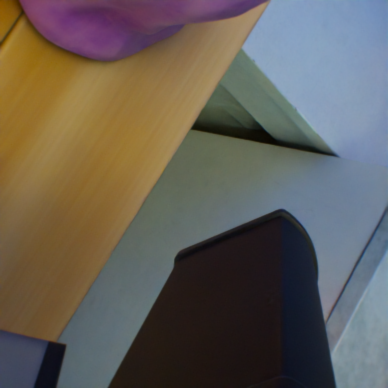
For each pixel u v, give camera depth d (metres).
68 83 0.299
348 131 0.883
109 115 0.316
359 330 0.727
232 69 0.827
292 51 0.790
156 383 0.072
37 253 0.307
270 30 0.762
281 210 0.129
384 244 0.738
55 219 0.309
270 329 0.072
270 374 0.061
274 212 0.130
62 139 0.303
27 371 0.053
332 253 0.785
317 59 0.819
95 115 0.311
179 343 0.081
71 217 0.314
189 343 0.079
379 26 0.880
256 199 0.928
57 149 0.302
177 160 1.115
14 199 0.294
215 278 0.104
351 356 0.727
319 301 0.099
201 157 1.073
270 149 0.967
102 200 0.323
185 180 1.068
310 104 0.828
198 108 0.348
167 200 1.071
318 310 0.091
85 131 0.309
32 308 0.311
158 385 0.071
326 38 0.822
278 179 0.920
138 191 0.335
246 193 0.949
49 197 0.305
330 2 0.813
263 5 0.361
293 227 0.125
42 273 0.310
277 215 0.128
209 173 1.035
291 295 0.083
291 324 0.073
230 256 0.114
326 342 0.083
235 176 0.987
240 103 0.921
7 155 0.288
